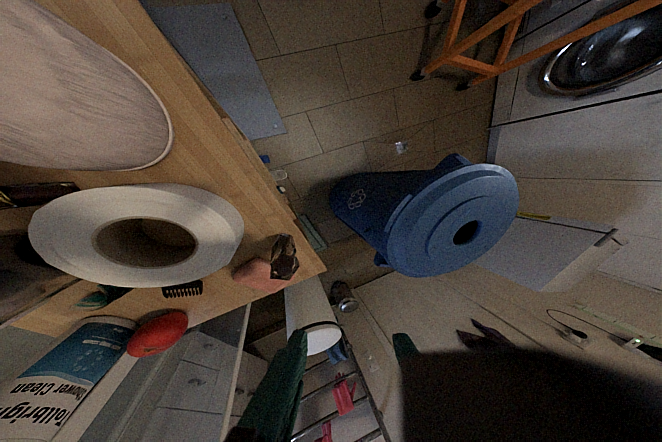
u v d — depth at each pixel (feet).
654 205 2.696
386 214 1.581
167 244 0.665
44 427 0.463
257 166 1.544
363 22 2.454
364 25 2.473
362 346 3.777
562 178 3.429
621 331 2.849
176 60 0.454
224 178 0.619
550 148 3.318
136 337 0.661
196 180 0.595
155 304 0.771
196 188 0.587
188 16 1.928
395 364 3.290
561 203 3.626
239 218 0.663
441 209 1.373
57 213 0.398
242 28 2.123
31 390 0.483
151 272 0.529
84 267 0.466
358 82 2.788
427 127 3.560
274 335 4.668
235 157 0.599
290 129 2.802
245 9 2.059
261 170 1.570
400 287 4.947
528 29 2.847
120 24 0.401
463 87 3.255
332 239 4.193
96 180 0.516
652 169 2.543
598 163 2.931
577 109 2.900
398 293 4.780
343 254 4.558
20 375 0.500
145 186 0.445
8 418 0.433
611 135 2.678
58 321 0.674
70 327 0.659
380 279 5.451
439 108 3.444
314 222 3.797
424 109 3.355
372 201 1.957
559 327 3.122
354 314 4.559
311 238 3.955
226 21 2.031
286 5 2.147
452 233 1.527
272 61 2.350
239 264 0.809
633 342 2.619
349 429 2.712
